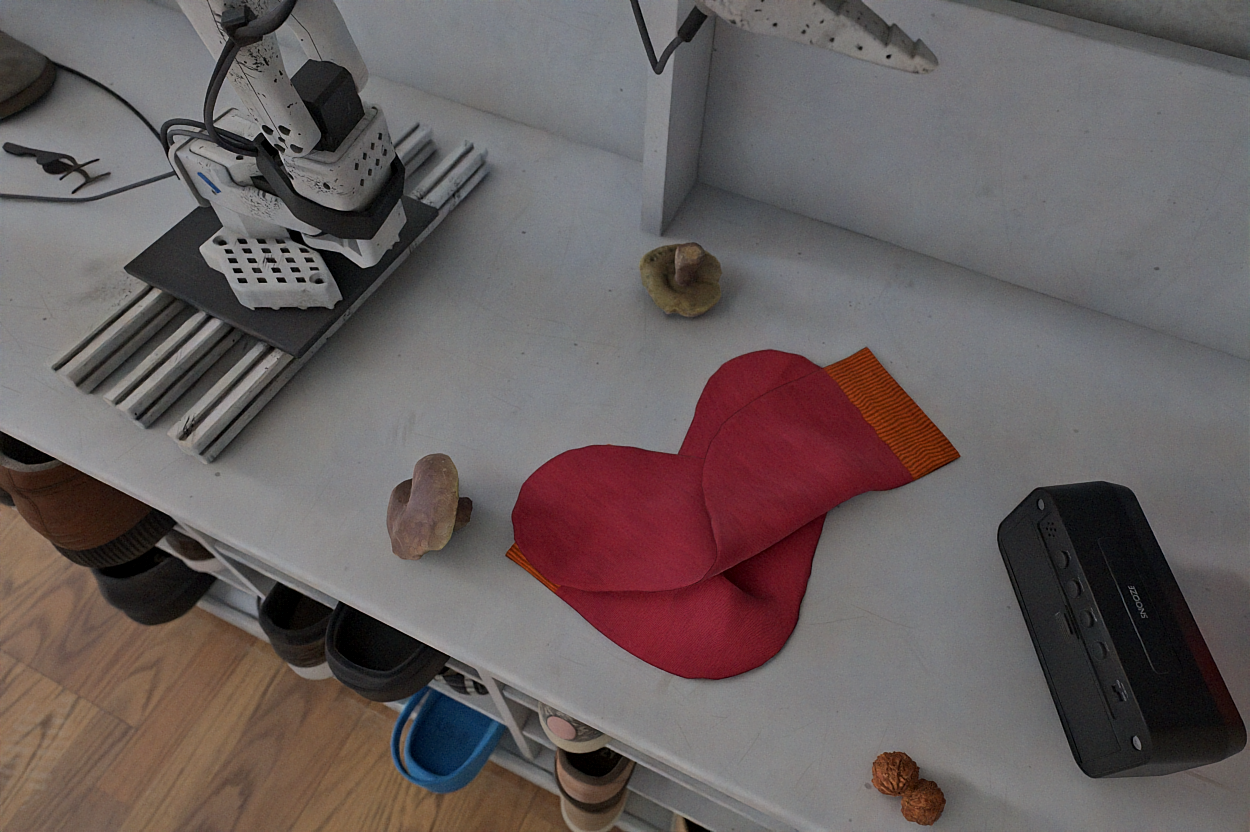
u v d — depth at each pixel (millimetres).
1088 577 340
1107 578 340
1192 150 407
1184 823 346
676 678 375
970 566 410
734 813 618
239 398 431
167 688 855
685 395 465
